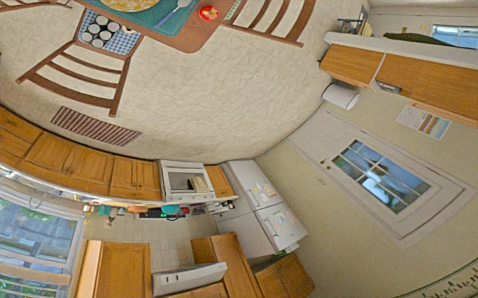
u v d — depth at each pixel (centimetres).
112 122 131.3
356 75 67.7
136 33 89.7
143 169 99.4
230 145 128.6
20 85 132.5
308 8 49.8
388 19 90.6
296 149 86.5
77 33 91.5
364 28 89.6
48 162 71.0
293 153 82.8
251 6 137.2
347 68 84.6
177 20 61.4
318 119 109.8
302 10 52.6
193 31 61.6
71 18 136.1
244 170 90.2
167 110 132.4
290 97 132.4
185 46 61.3
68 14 136.2
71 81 133.4
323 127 87.7
